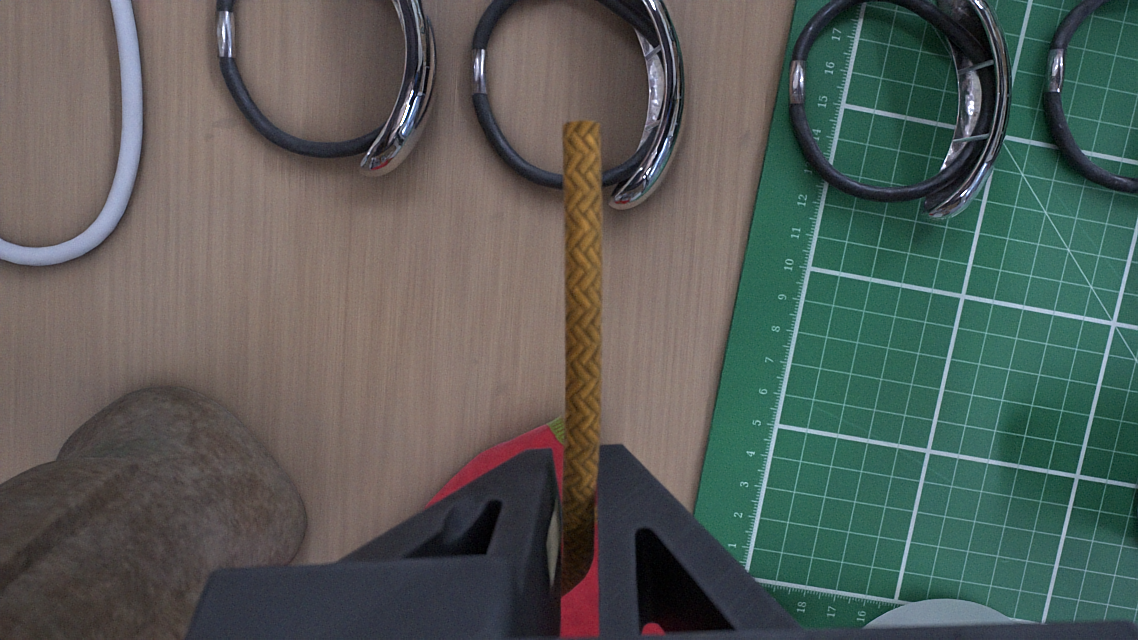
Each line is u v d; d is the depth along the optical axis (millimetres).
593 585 263
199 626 81
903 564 268
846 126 253
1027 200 259
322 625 80
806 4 249
